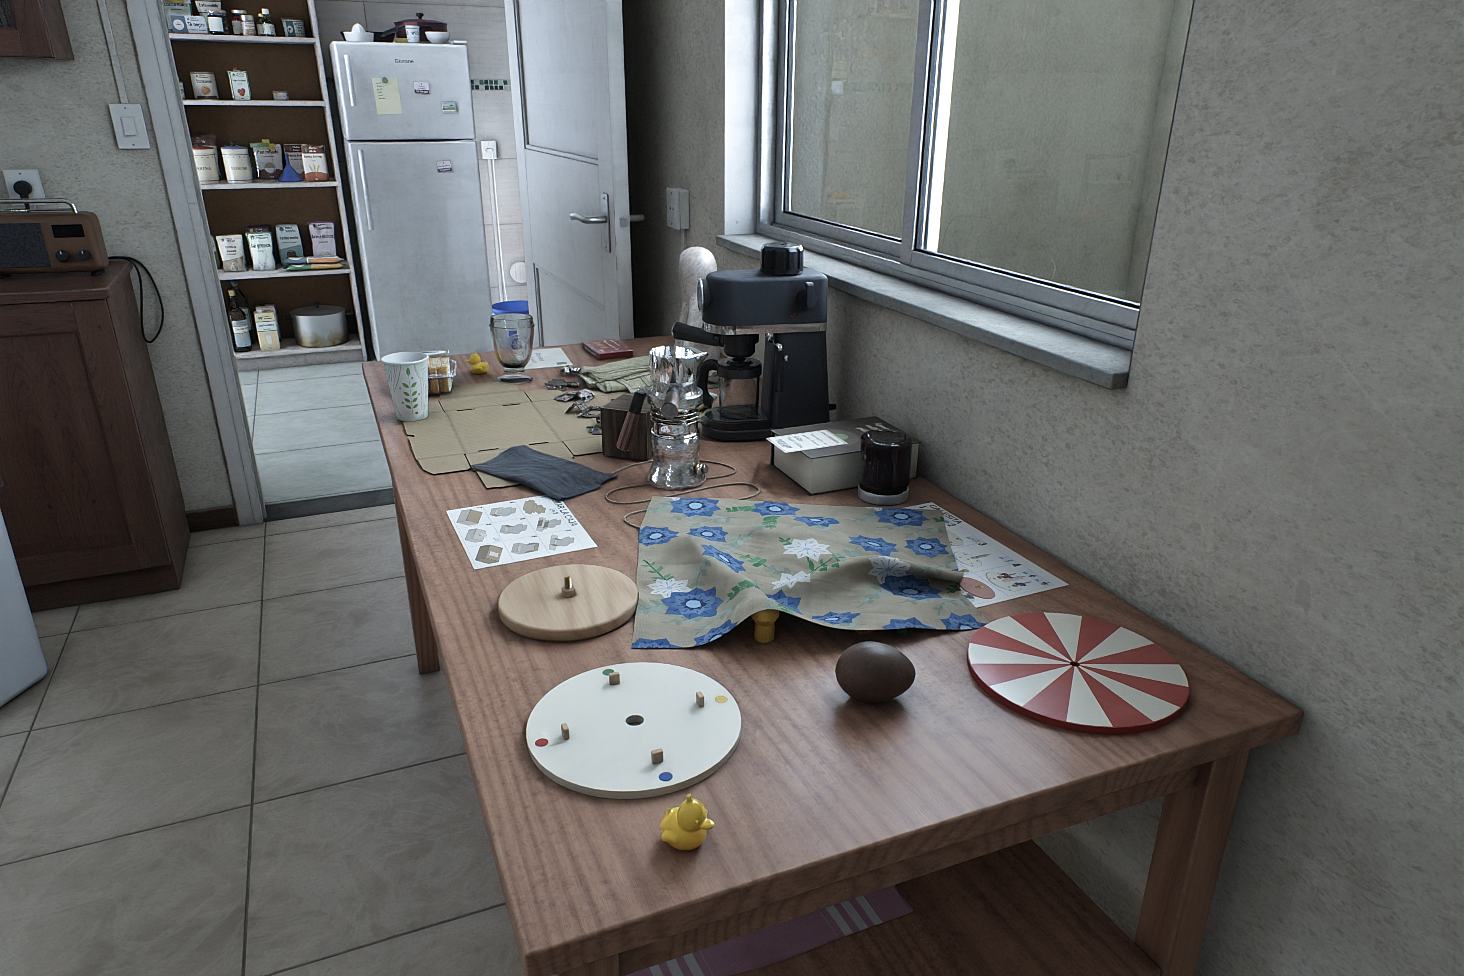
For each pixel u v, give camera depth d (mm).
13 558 2229
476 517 1362
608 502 1415
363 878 1761
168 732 2155
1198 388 1023
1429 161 787
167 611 2646
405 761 2063
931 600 1128
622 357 2170
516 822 800
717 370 1648
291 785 1993
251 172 4604
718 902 734
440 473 1512
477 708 946
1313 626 941
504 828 794
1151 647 1040
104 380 2477
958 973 1074
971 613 1116
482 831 1871
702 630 1075
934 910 1155
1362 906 940
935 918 1144
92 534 2596
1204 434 1024
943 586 1178
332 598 2716
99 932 1652
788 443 1473
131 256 2784
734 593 1121
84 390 2474
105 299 2425
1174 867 1042
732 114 2037
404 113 4374
